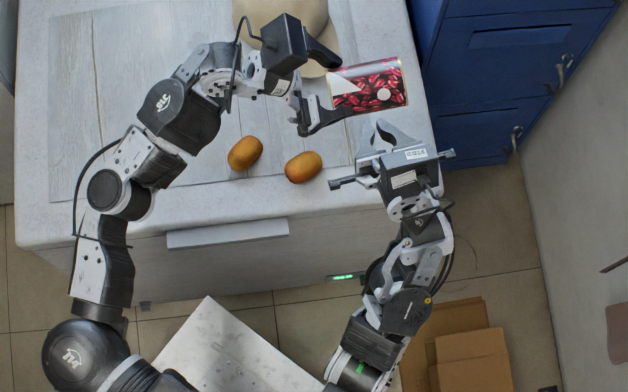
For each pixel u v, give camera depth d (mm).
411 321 935
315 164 1333
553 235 2060
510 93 1750
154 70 1427
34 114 1401
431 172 908
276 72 950
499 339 1942
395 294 913
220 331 1654
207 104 973
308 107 1013
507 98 1778
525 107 1850
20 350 2090
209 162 1372
